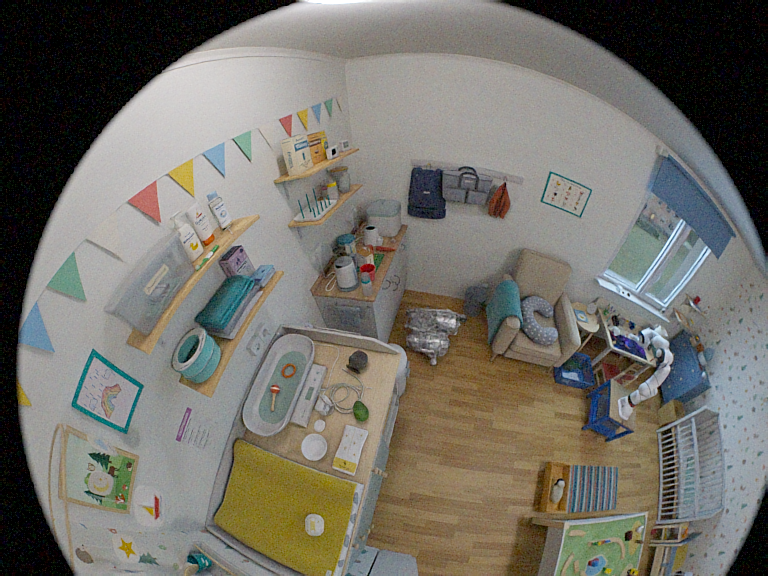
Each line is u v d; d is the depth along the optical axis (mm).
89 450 205
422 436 1907
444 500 1657
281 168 774
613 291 1624
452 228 1851
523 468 1737
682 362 1500
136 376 418
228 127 369
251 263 788
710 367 1106
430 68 589
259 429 966
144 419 455
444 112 918
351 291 1477
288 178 760
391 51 440
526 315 1782
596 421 1645
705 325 1181
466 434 1903
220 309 626
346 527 806
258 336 1026
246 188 647
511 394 2058
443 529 1546
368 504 1181
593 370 2153
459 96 770
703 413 1019
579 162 893
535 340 1758
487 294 2450
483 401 2035
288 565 678
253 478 883
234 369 927
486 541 1473
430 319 2135
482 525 1541
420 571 1383
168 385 563
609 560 884
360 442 986
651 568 890
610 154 682
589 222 1291
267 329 1077
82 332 189
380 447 1229
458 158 1246
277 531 776
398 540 1514
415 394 2081
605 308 1920
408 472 1772
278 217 926
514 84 551
